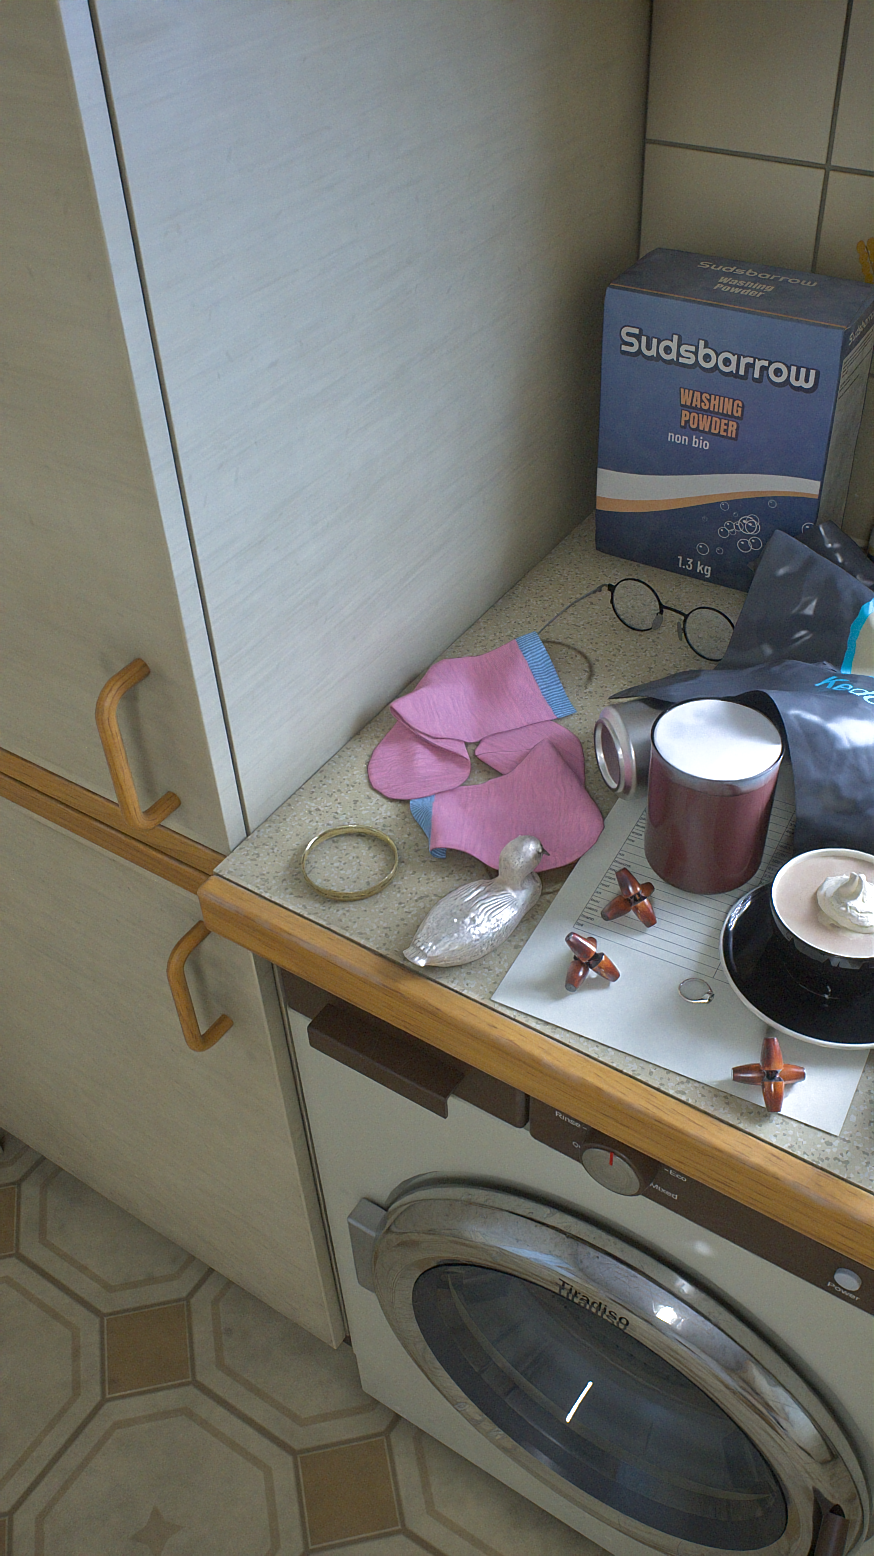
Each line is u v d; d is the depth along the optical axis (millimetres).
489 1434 1195
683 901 831
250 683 837
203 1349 1551
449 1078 911
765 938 794
